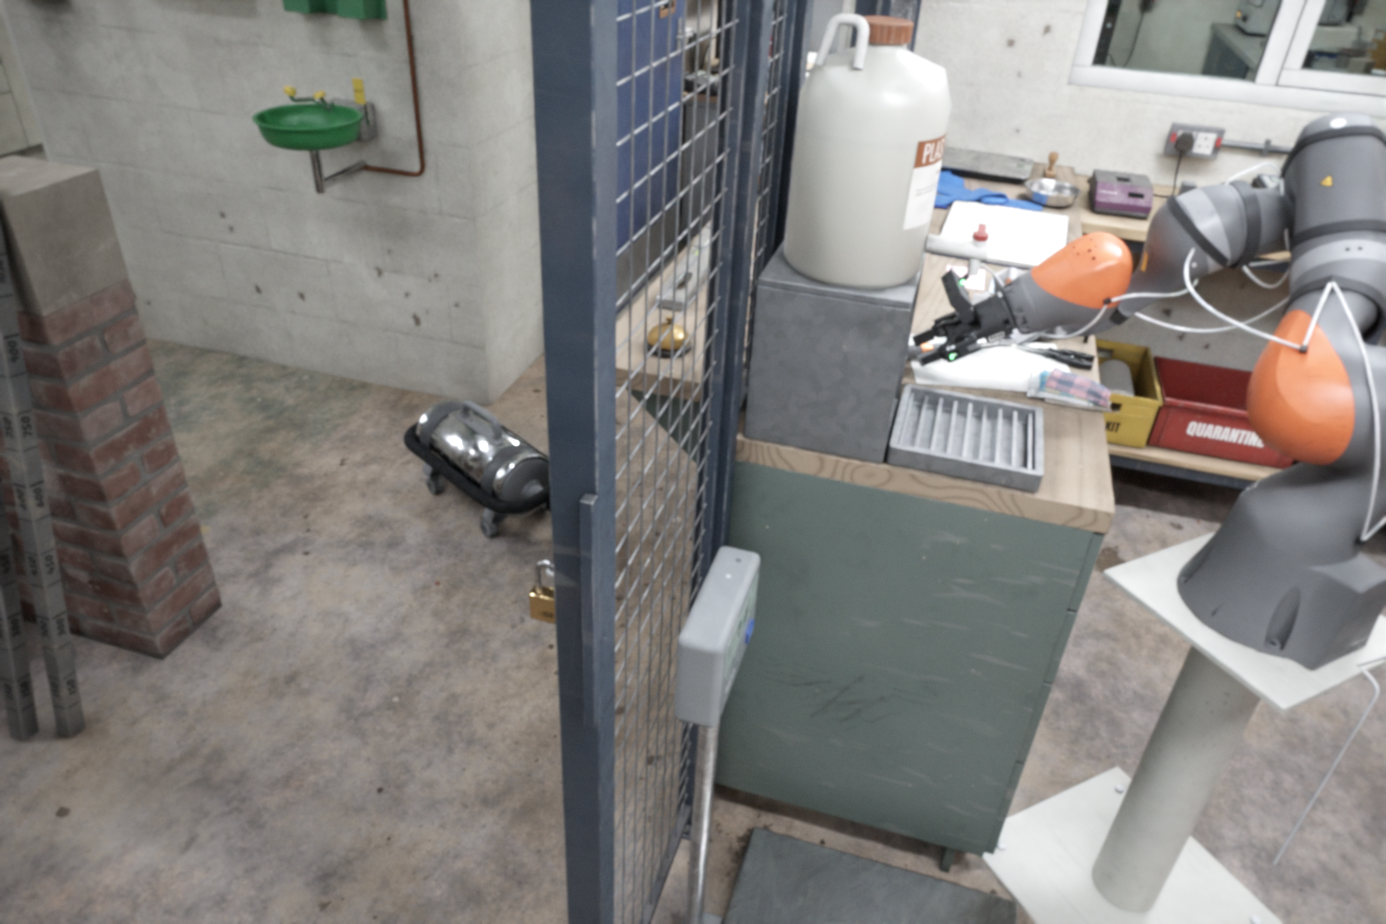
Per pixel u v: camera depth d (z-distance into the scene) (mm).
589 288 793
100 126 3286
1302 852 2026
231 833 1939
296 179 3168
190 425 3219
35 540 1927
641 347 1803
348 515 2845
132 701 2213
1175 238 1530
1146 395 3050
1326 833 2069
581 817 1172
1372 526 1354
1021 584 1530
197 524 2343
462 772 2092
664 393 1730
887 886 1823
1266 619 1423
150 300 3630
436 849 1932
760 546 1641
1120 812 1830
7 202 1719
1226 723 1589
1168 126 2895
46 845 1897
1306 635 1405
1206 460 2927
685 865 1929
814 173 1326
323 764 2092
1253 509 1421
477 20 2832
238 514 2823
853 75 1248
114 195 3422
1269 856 2014
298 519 2817
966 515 1494
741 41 1160
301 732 2162
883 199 1308
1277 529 1388
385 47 2844
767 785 1949
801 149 1340
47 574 1967
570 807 1168
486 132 3014
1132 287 1643
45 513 1934
